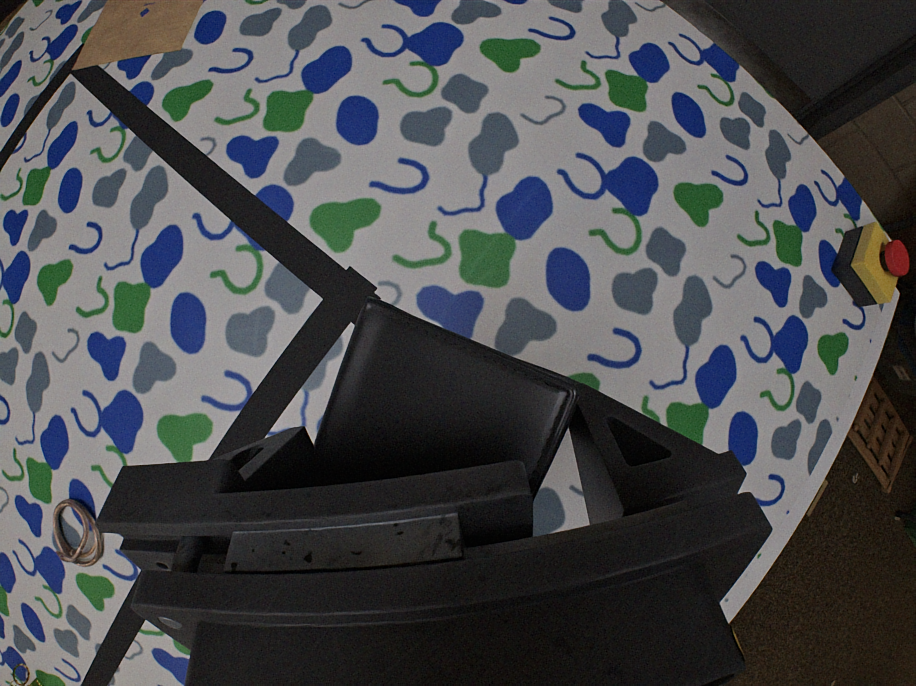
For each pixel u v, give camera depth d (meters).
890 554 1.375
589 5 0.405
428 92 0.386
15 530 0.327
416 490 0.070
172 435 0.353
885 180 1.065
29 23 0.359
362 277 0.372
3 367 0.339
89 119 0.361
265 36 0.379
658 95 0.402
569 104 0.394
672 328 0.388
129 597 0.337
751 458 0.387
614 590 0.055
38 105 0.356
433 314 0.374
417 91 0.385
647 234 0.391
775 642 1.311
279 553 0.064
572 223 0.387
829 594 1.339
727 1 1.125
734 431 0.387
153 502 0.071
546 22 0.399
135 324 0.356
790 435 0.392
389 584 0.057
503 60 0.393
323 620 0.054
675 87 0.405
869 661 1.343
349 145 0.378
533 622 0.053
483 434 0.114
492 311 0.378
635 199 0.392
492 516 0.070
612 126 0.396
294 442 0.116
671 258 0.392
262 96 0.375
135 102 0.366
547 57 0.396
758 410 0.390
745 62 1.302
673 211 0.395
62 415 0.343
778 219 0.404
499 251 0.381
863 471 1.377
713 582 0.063
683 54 0.409
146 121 0.366
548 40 0.398
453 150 0.384
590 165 0.391
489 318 0.377
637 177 0.394
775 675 1.304
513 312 0.379
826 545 1.348
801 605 1.327
